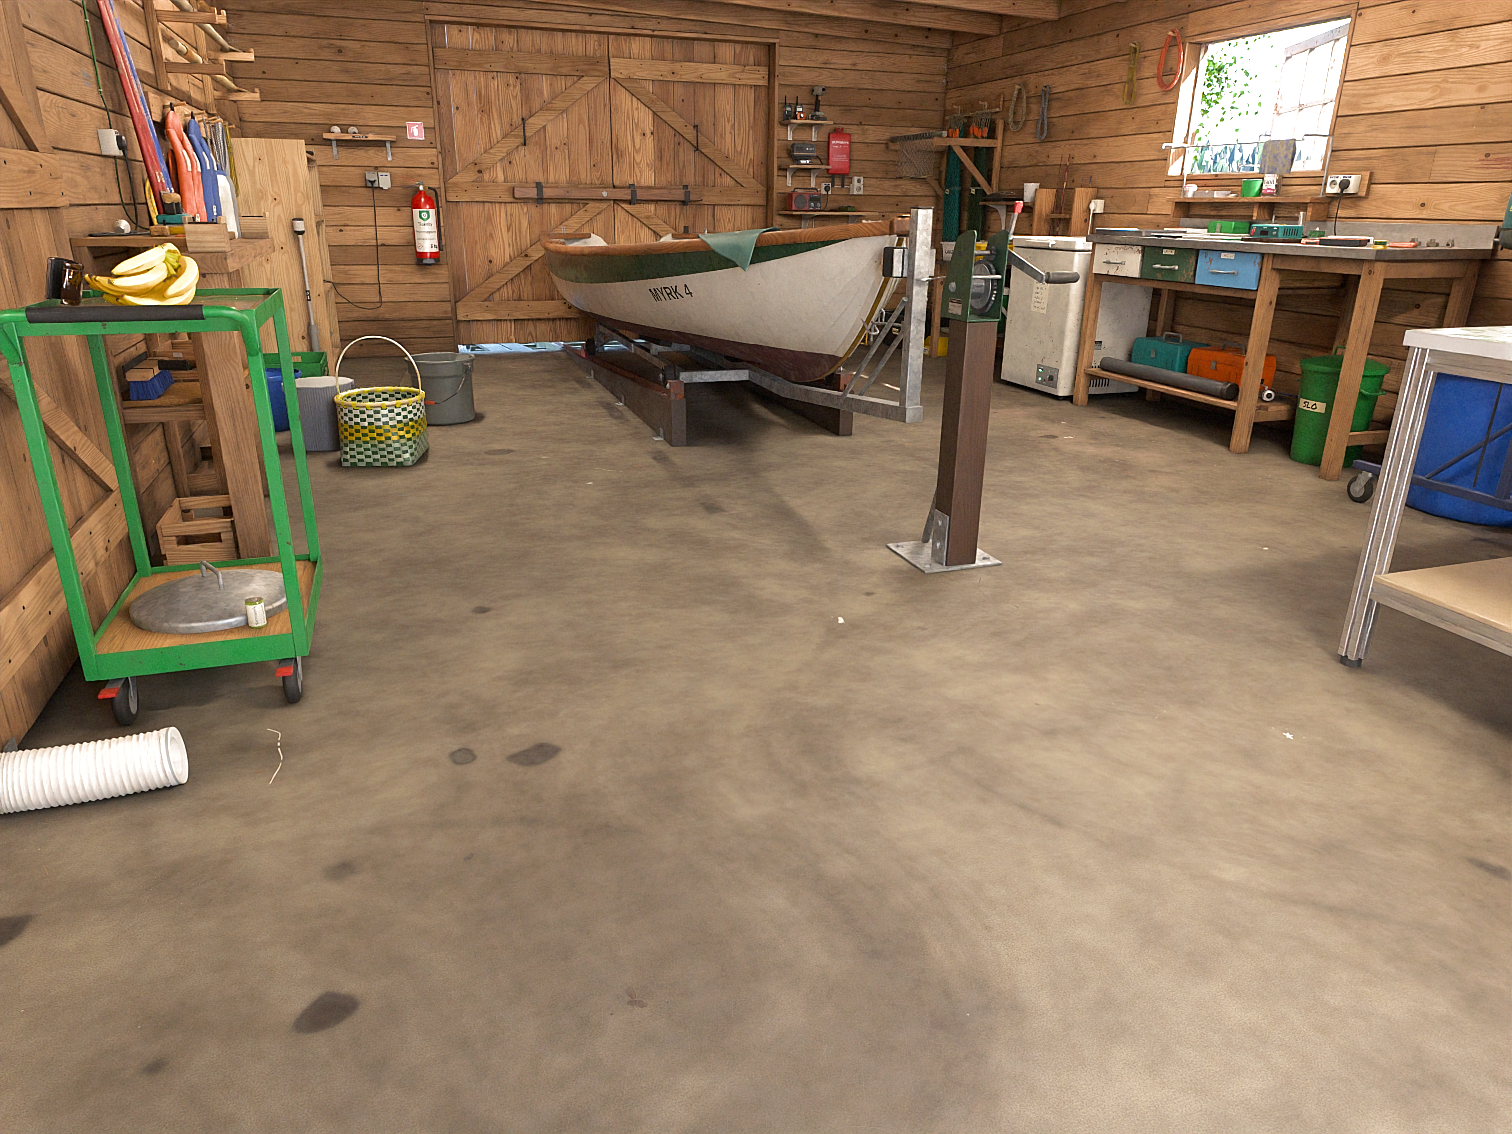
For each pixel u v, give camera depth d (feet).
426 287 22.033
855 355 23.376
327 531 10.543
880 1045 4.183
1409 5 13.285
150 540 9.738
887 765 6.276
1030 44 21.030
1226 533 10.864
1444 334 6.736
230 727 6.623
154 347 10.918
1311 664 7.752
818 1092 3.958
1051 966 4.631
